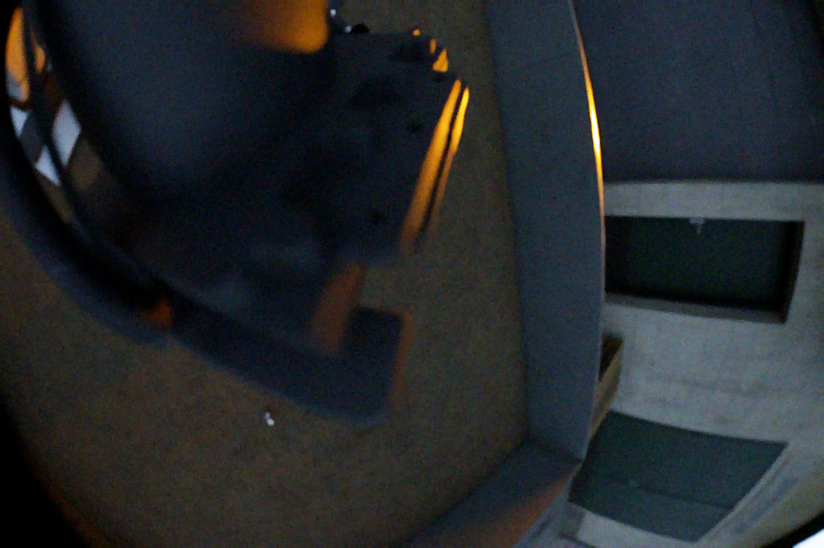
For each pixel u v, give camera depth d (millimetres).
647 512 2374
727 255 2012
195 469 227
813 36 934
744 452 1508
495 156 810
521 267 886
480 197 769
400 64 52
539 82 709
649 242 2574
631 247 2717
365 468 503
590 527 3233
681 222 2307
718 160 2000
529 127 764
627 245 2748
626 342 2554
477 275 769
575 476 3319
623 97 2538
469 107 731
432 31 629
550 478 797
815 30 892
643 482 2457
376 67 51
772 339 1466
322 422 448
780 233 1599
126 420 154
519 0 675
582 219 713
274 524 300
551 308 835
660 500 2241
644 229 2591
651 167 2504
